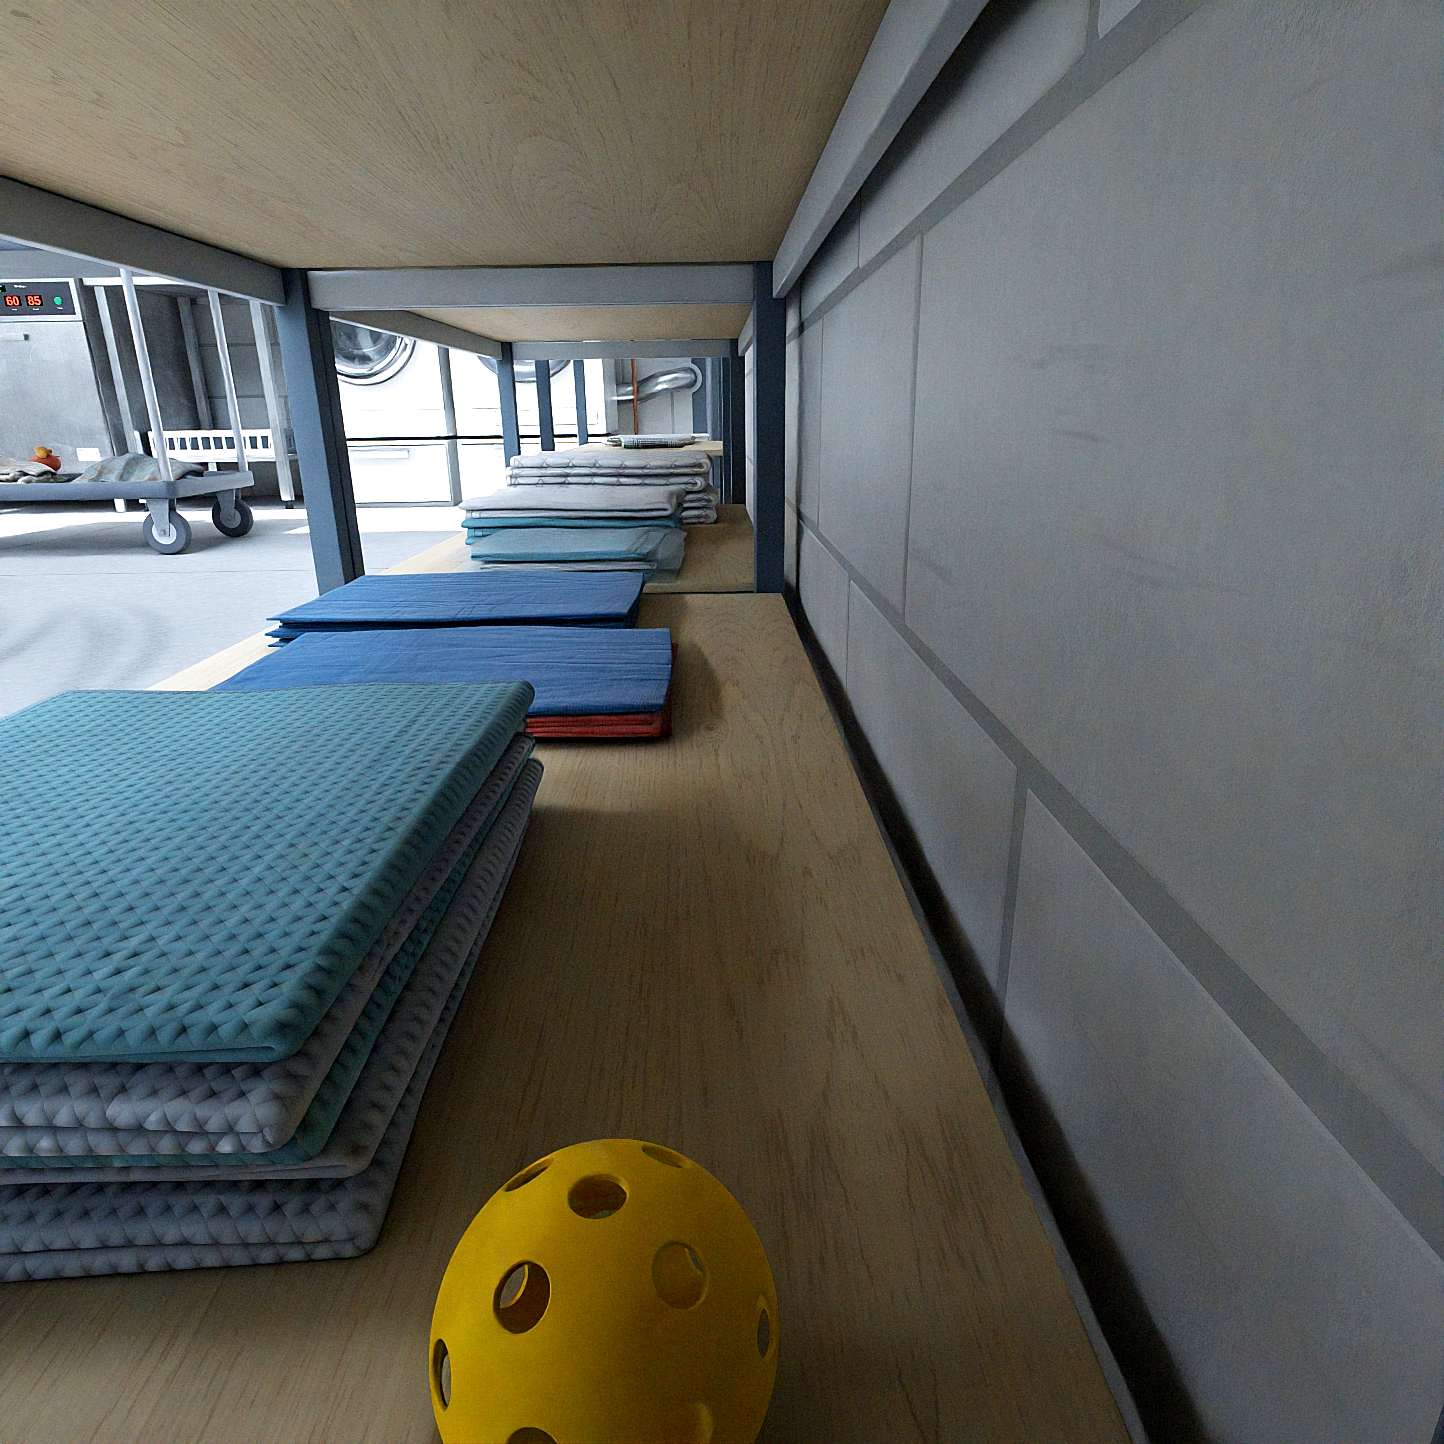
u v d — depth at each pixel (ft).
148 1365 0.757
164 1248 0.836
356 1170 0.858
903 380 1.799
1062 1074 1.042
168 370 13.223
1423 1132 0.510
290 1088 0.768
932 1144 0.971
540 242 3.053
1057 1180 1.062
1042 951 1.100
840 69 1.542
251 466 14.395
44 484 8.031
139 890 0.947
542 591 3.397
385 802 1.130
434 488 12.291
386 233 2.860
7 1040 0.744
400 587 3.533
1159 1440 0.823
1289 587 0.617
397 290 3.578
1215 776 0.712
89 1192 0.865
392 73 1.526
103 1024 0.762
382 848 1.023
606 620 3.057
